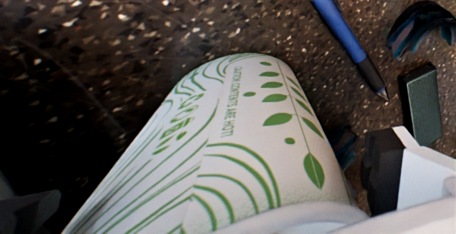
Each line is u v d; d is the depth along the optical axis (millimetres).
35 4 113
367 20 180
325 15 155
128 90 132
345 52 179
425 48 217
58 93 123
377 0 179
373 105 208
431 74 214
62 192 136
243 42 147
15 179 127
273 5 148
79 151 133
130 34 126
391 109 219
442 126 261
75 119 128
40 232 70
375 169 86
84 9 118
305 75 170
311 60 169
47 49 118
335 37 172
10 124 121
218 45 142
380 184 85
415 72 214
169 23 130
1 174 120
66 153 131
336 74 181
